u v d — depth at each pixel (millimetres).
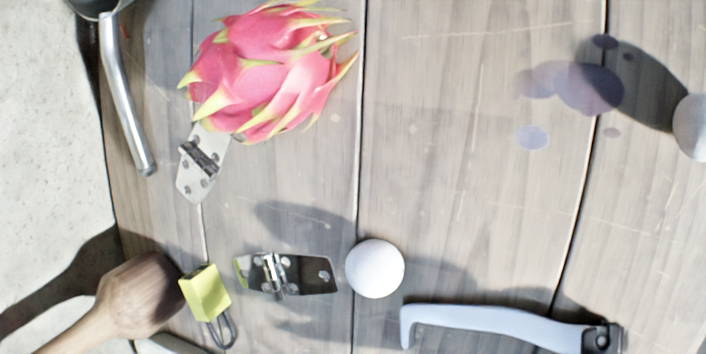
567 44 219
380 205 299
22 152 311
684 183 209
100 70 379
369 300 329
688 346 232
